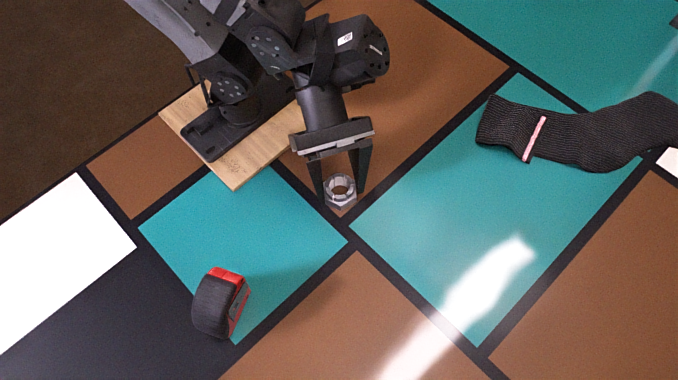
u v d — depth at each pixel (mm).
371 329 634
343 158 748
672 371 604
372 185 727
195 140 744
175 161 751
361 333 632
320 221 703
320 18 589
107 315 648
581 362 611
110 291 662
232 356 622
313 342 628
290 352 623
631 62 822
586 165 729
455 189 721
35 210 718
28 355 626
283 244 688
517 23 865
